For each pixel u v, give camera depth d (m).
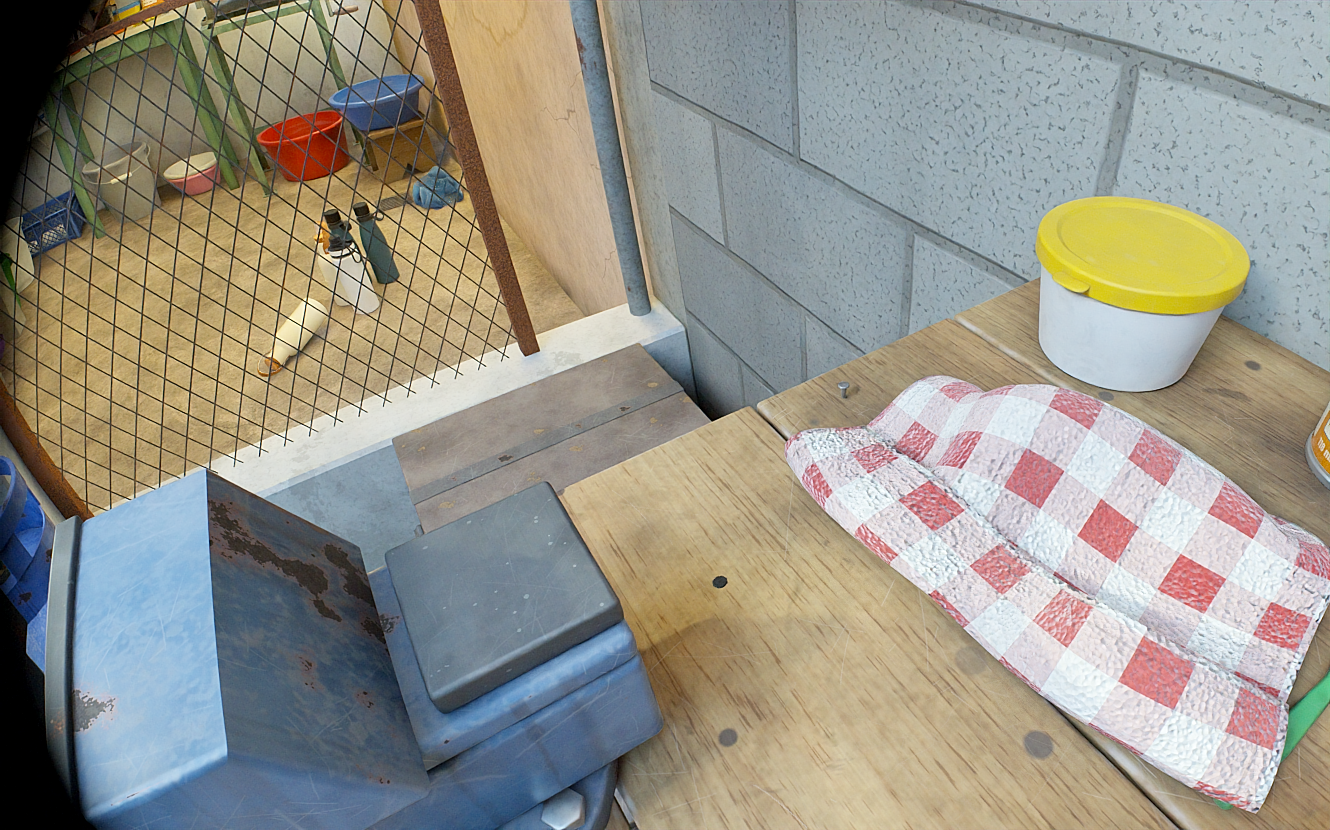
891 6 0.607
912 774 0.249
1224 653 0.268
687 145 1.051
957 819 0.237
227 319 2.099
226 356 1.946
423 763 0.175
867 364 0.429
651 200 1.259
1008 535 0.312
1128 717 0.242
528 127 1.766
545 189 1.861
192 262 2.410
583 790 0.232
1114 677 0.245
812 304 0.932
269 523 0.195
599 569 0.211
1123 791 0.242
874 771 0.250
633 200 1.335
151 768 0.122
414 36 2.753
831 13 0.675
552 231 1.977
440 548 0.216
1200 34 0.408
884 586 0.310
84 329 2.102
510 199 2.301
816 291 0.910
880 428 0.372
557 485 0.994
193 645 0.144
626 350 1.233
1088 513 0.312
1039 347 0.439
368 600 0.210
